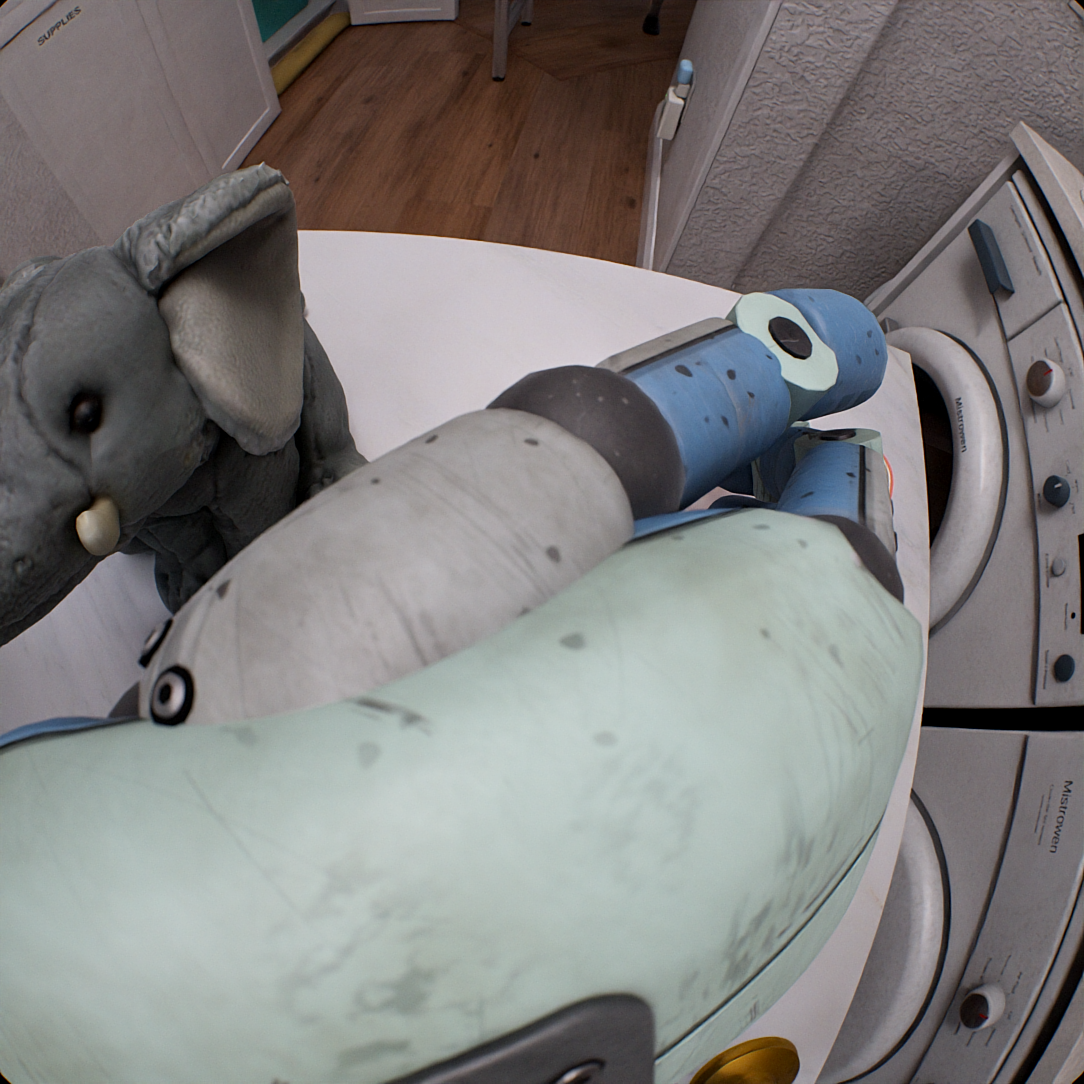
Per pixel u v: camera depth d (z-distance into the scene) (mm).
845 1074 334
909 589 332
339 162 1277
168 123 857
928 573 337
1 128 378
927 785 478
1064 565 345
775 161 619
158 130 843
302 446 256
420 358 336
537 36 1513
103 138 683
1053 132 360
